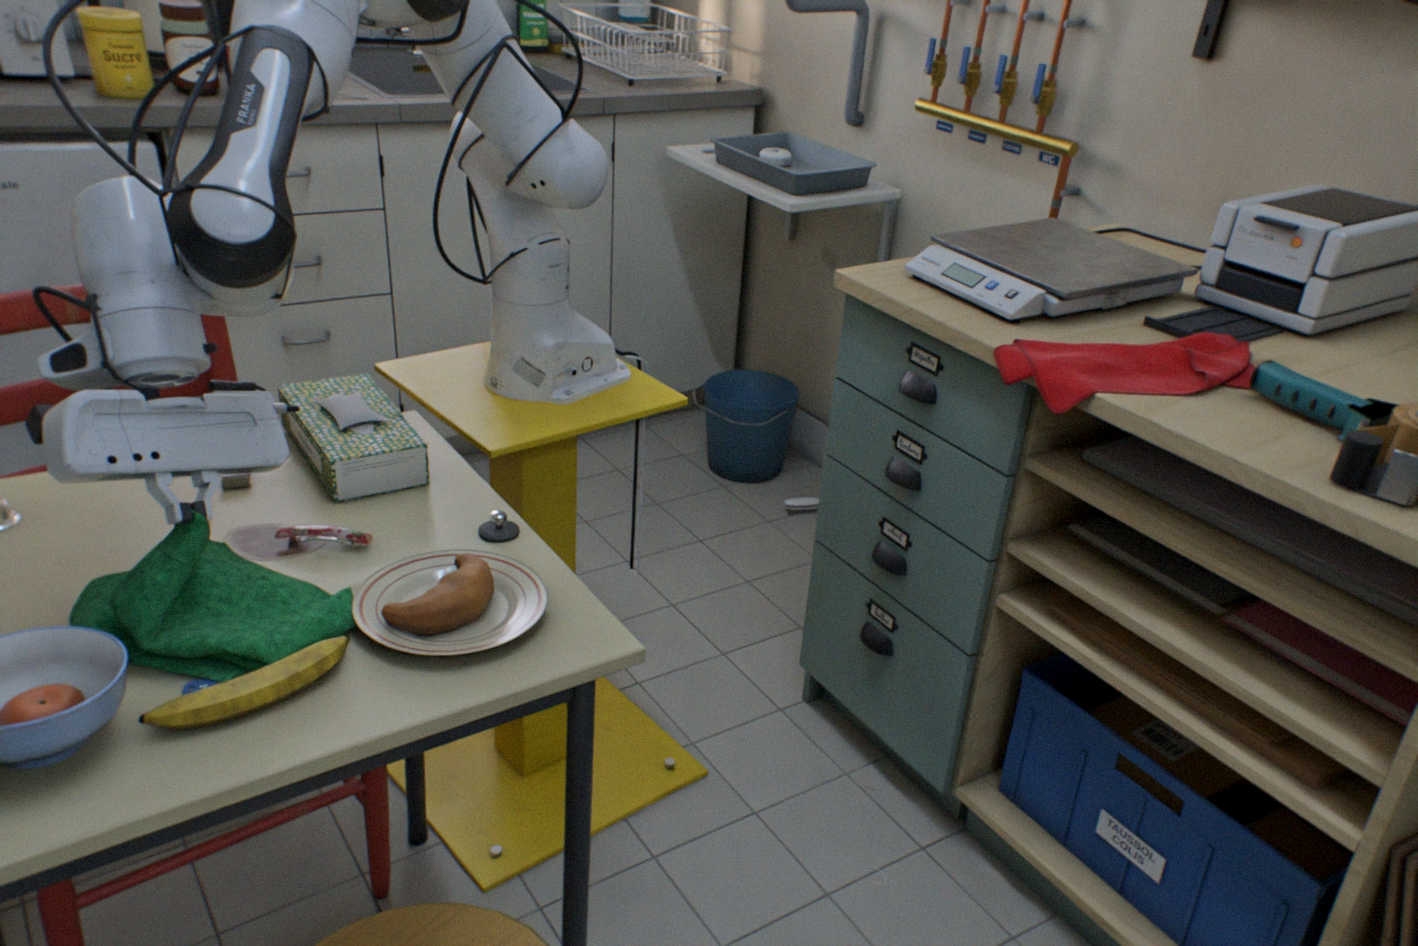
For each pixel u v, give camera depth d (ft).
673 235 10.362
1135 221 7.495
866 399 6.436
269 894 6.166
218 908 6.085
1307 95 6.526
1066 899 6.304
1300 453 4.673
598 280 10.140
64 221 7.848
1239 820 6.229
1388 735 4.781
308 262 8.647
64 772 3.411
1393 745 4.731
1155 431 4.869
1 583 4.157
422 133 8.805
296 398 5.111
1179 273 6.054
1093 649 5.669
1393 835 4.704
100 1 9.135
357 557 4.423
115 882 5.223
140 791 3.358
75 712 3.286
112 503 4.642
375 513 4.705
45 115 7.531
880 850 6.664
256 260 3.630
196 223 3.558
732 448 10.122
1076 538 5.938
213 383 3.971
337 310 9.025
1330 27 6.381
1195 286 6.404
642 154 9.857
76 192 7.814
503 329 5.679
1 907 6.067
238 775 3.423
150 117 7.808
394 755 3.823
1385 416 4.703
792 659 8.129
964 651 6.241
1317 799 4.902
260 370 8.915
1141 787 5.797
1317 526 5.117
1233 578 4.884
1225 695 5.309
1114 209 7.601
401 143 8.755
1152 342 5.643
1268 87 6.682
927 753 6.670
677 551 9.249
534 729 6.795
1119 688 5.498
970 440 5.840
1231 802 6.176
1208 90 6.957
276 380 9.010
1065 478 5.481
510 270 5.521
